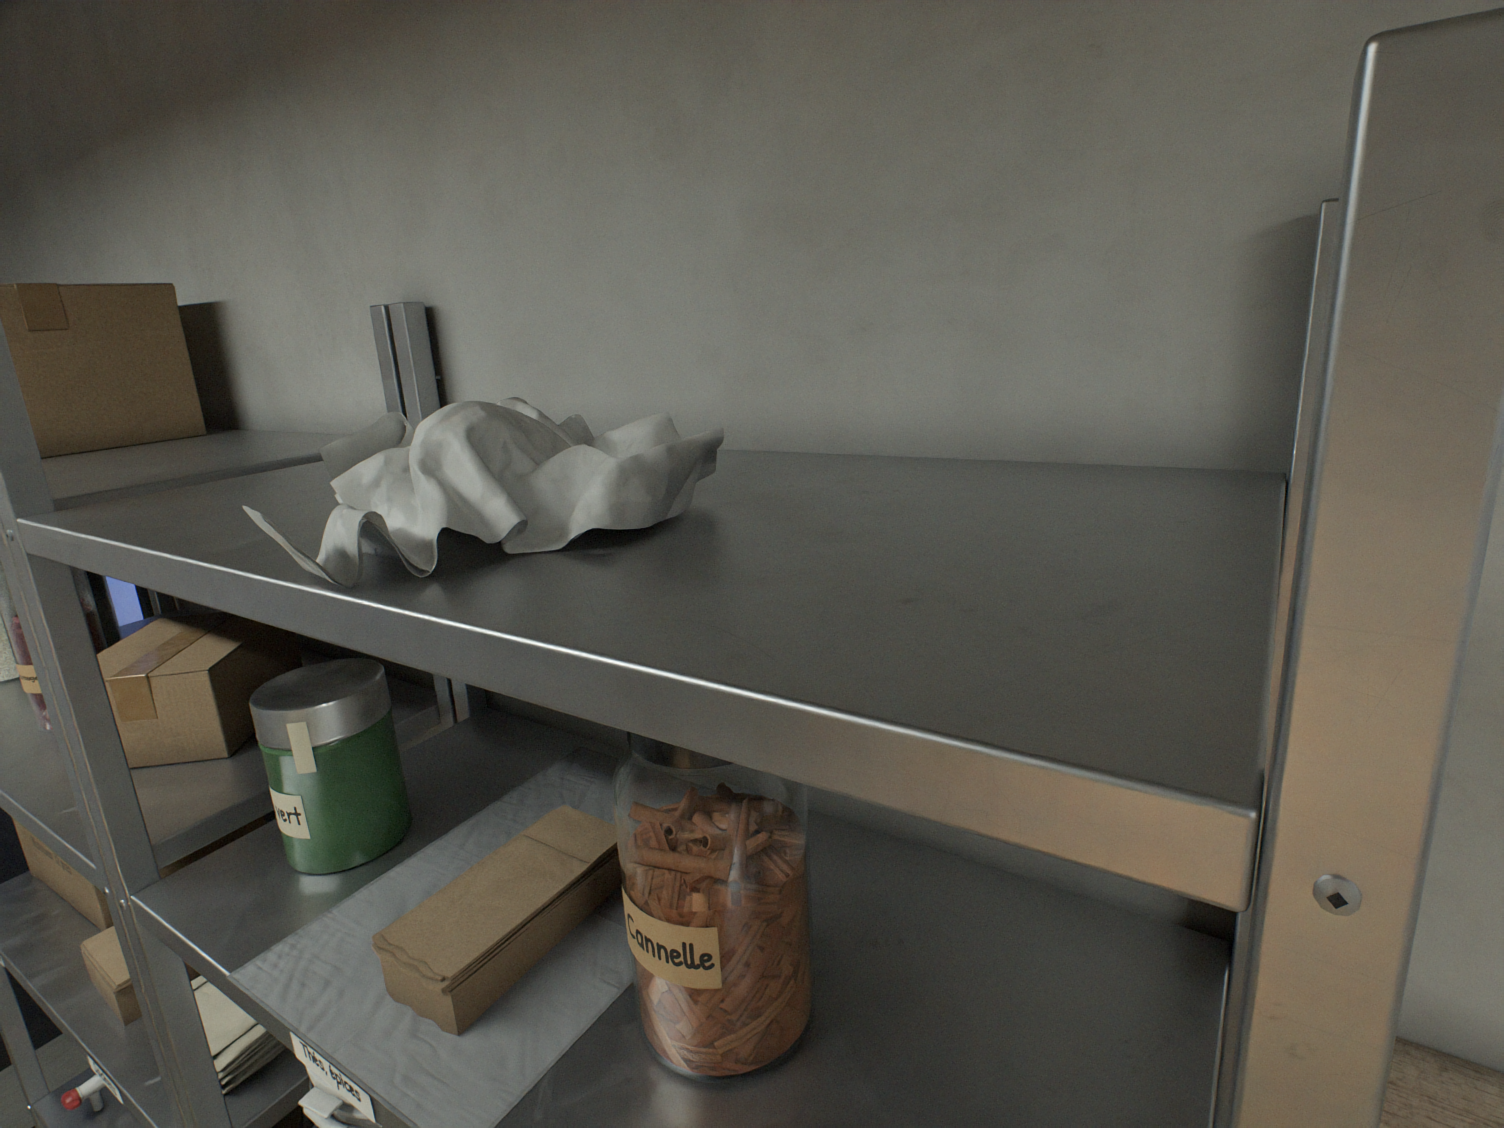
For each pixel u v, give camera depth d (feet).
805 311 2.437
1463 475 0.534
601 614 1.218
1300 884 0.652
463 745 3.459
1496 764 1.783
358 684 2.689
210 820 3.061
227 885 2.658
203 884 2.671
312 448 3.425
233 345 4.363
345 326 3.754
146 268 4.695
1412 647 0.573
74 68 4.577
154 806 3.155
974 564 1.329
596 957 2.243
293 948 2.355
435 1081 1.903
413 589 1.402
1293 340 1.795
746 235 2.483
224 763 3.447
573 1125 1.778
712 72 2.411
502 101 2.890
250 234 4.003
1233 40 1.724
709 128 2.462
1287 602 1.802
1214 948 2.133
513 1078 1.897
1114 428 2.043
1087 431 2.080
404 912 2.471
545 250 2.953
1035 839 0.780
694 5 2.389
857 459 2.322
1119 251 1.939
